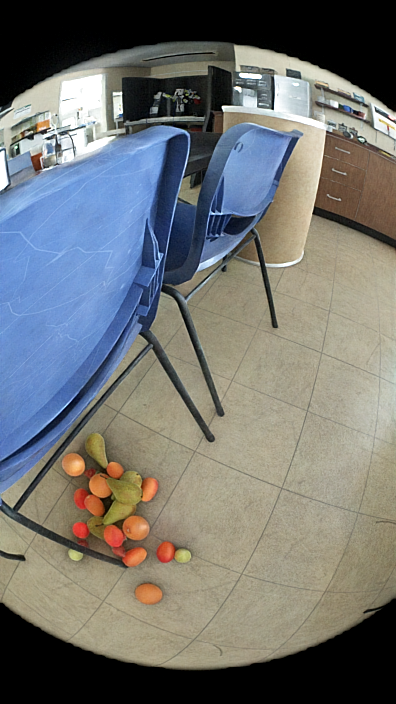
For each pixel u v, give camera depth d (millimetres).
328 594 480
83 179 142
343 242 1751
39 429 245
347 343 1107
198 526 677
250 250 1419
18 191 96
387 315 1240
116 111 3674
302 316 1210
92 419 890
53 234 152
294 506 702
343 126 1516
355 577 499
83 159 121
